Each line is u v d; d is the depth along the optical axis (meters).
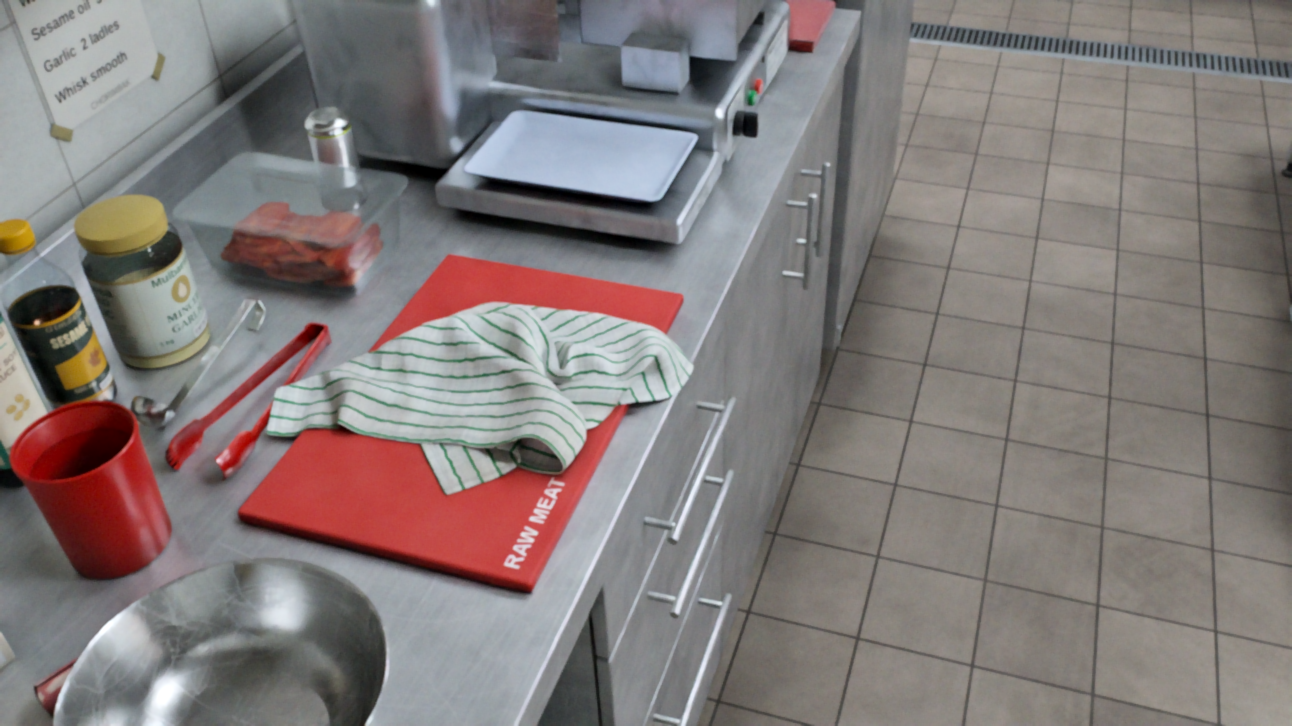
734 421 1.670
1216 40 3.925
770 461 2.058
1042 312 2.801
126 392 1.257
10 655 0.984
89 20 1.375
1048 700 1.976
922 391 2.593
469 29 1.499
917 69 3.817
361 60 1.478
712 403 1.418
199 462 1.170
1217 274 2.900
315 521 1.084
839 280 2.393
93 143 1.419
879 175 2.703
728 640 2.090
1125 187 3.225
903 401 2.570
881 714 1.965
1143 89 3.667
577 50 1.650
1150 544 2.235
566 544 1.073
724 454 1.646
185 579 0.942
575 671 1.280
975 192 3.226
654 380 1.225
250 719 0.929
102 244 1.187
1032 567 2.199
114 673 0.904
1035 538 2.254
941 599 2.148
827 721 1.957
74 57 1.364
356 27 1.449
